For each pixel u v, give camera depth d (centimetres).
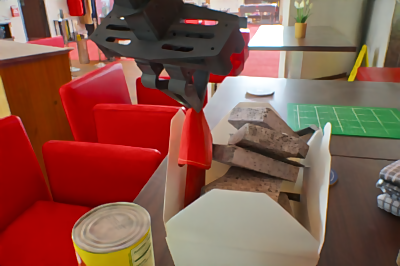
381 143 71.8
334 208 50.8
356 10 523.6
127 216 34.0
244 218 30.9
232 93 110.0
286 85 117.8
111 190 85.8
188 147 35.4
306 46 200.8
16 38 834.1
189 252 36.1
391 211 48.6
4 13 816.2
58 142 86.7
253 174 42.4
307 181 44.2
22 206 86.9
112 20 31.9
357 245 43.3
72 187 88.7
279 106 96.5
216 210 30.9
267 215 29.9
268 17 1487.5
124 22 30.9
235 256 34.9
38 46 214.0
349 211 50.0
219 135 53.7
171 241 35.7
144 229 32.0
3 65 174.9
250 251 34.1
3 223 81.0
